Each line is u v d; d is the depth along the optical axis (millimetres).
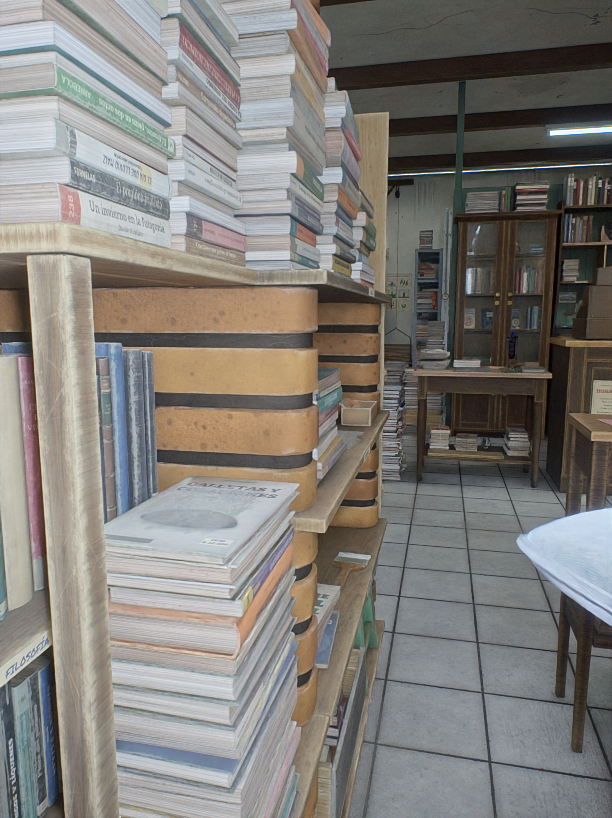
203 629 533
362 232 1219
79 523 425
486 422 5447
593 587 225
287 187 767
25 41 397
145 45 509
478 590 2408
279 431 819
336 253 1016
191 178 610
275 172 768
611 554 231
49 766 750
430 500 3595
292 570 720
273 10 737
